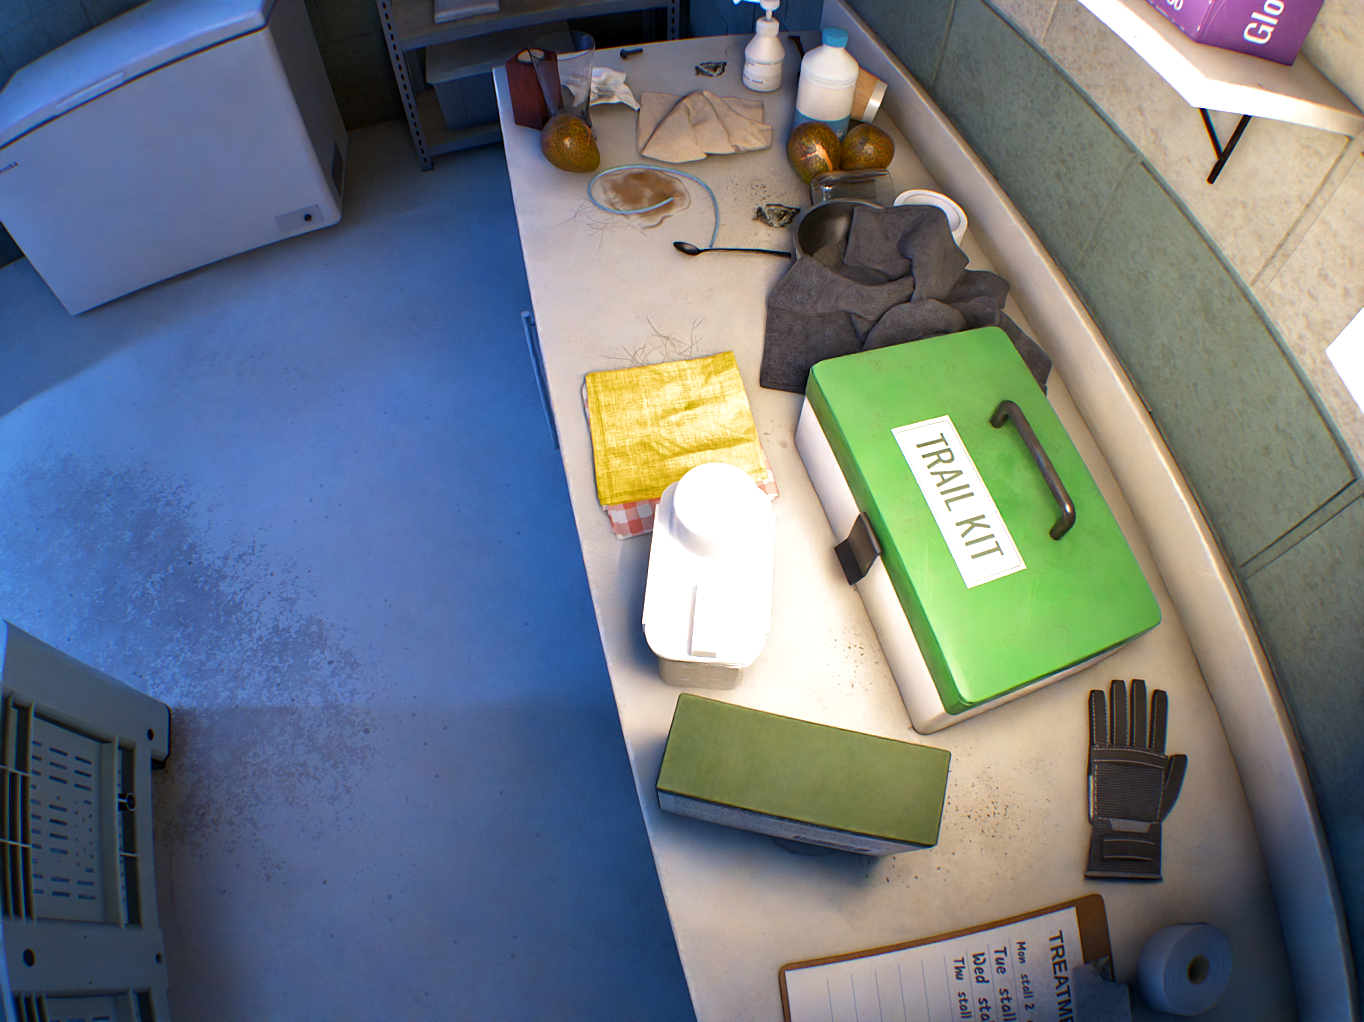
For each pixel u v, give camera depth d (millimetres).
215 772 1489
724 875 626
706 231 957
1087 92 681
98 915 1085
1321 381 498
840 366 700
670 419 809
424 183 2319
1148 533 763
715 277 920
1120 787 644
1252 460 604
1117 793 641
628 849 1465
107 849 1172
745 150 1033
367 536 1753
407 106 2097
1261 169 491
